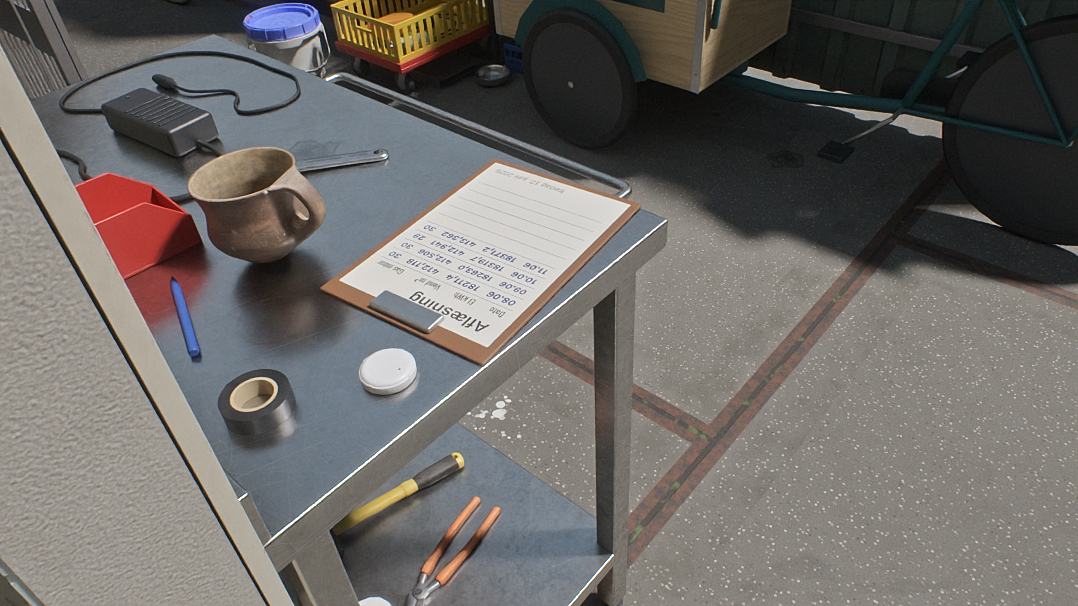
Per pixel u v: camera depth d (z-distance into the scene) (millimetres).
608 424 1082
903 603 1424
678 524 1574
